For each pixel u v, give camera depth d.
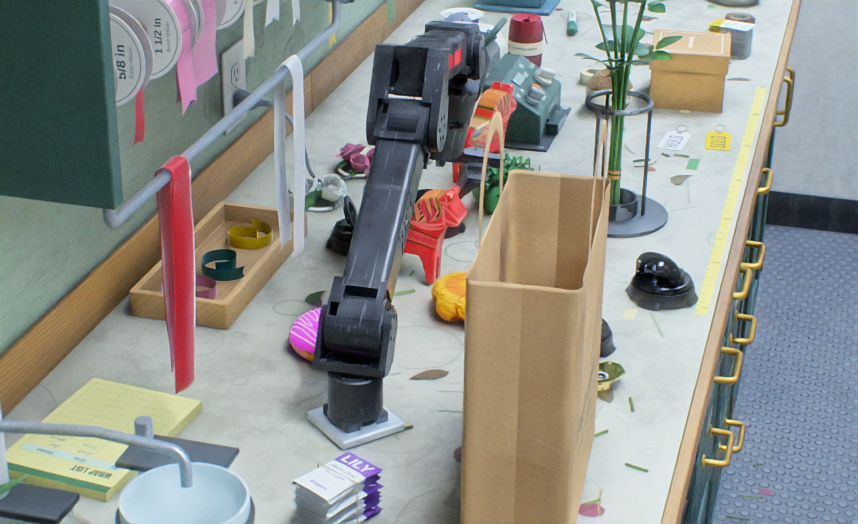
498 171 2.292
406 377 1.872
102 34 1.380
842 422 3.554
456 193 2.045
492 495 1.503
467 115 2.124
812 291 4.150
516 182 1.658
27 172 1.456
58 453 1.693
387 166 1.815
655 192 2.388
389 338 1.719
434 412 1.801
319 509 1.561
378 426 1.750
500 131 1.543
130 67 1.572
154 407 1.781
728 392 2.974
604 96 2.663
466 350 1.446
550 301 1.408
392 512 1.621
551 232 1.672
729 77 2.876
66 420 1.754
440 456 1.717
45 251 1.846
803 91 4.363
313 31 2.671
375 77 1.854
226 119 1.731
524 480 1.489
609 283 2.105
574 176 1.641
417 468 1.695
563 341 1.420
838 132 4.382
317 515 1.568
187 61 1.684
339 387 1.724
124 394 1.806
